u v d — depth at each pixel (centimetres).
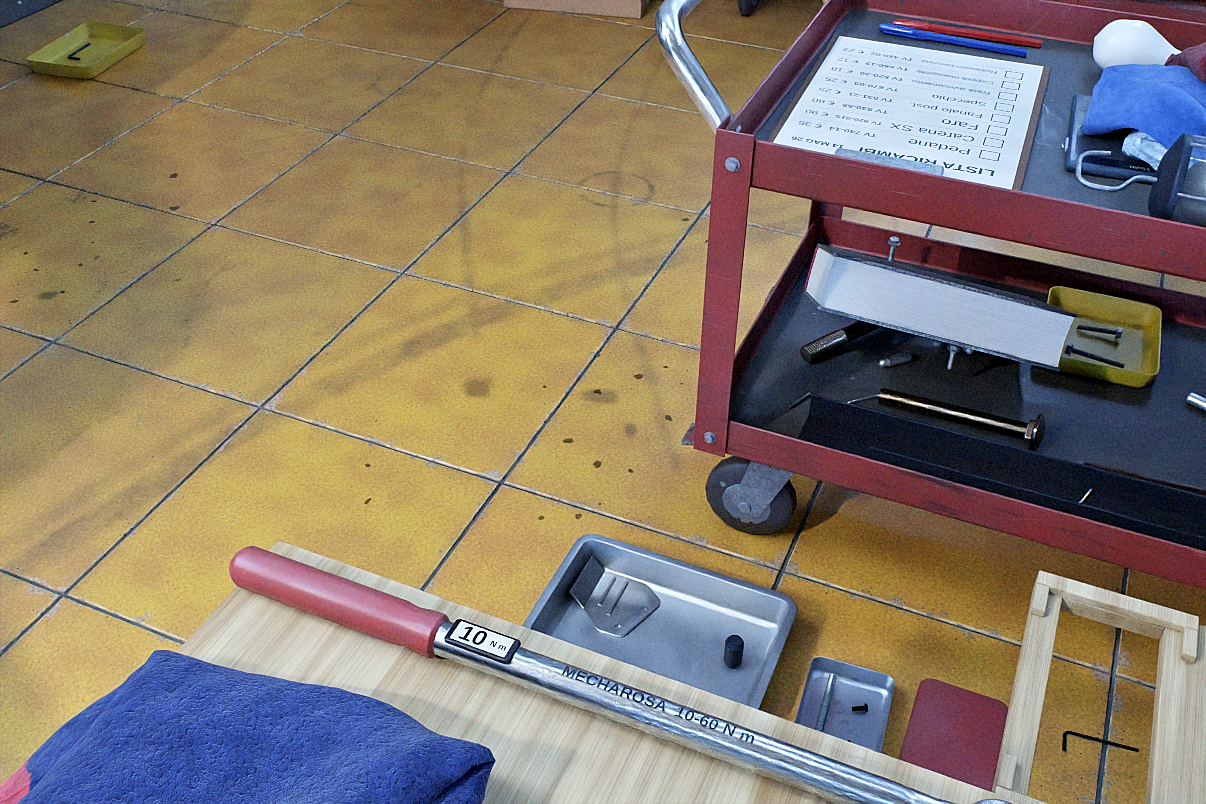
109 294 165.0
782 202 186.3
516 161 196.6
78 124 206.5
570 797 49.9
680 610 120.0
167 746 47.7
